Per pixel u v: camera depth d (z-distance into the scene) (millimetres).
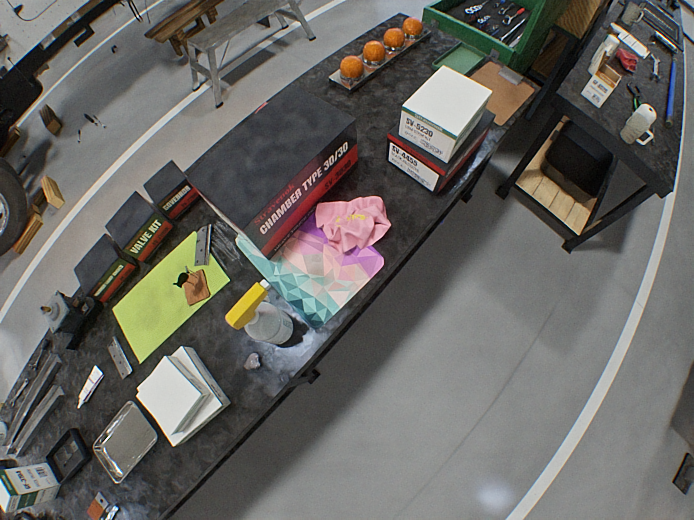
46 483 602
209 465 704
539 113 2238
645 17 1516
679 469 1277
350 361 1709
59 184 2240
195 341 812
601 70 1053
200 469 700
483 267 1847
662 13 1608
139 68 2676
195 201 944
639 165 1056
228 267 877
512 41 1323
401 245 878
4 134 1746
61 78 2875
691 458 1272
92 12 1777
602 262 1821
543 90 1901
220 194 705
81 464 674
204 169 732
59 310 719
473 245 1894
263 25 2737
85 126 2457
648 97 1167
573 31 1379
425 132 763
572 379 1602
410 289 1824
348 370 1694
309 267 866
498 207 1971
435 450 1533
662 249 1827
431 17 1300
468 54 1135
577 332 1689
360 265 863
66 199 2174
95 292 784
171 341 813
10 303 1885
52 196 2031
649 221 1904
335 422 1606
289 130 756
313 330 813
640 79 1214
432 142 777
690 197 1967
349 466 1526
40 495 563
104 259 788
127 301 850
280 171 717
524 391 1604
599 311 1719
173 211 896
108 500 654
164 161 2209
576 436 1489
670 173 1010
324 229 850
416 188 933
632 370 1578
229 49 2629
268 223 748
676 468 1296
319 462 1537
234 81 2455
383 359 1706
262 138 752
